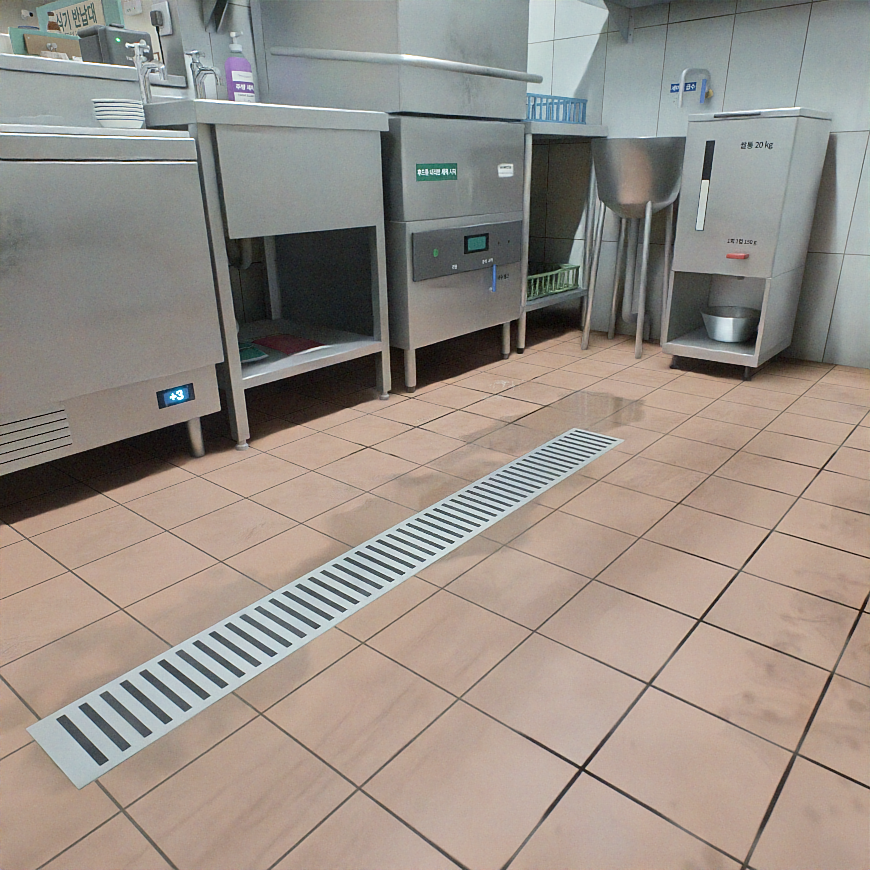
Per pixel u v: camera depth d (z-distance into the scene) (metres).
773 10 2.437
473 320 2.495
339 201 1.937
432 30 2.025
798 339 2.687
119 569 1.347
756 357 2.378
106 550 1.415
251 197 1.724
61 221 1.403
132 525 1.513
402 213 2.120
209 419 2.144
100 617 1.205
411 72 2.000
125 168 1.474
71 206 1.411
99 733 0.955
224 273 1.732
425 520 1.511
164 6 2.132
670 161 2.497
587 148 3.002
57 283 1.423
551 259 3.270
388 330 2.229
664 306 2.851
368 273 2.288
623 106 2.854
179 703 1.005
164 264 1.586
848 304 2.547
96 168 1.431
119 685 1.042
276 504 1.597
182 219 1.594
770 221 2.230
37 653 1.119
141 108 1.540
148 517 1.546
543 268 3.311
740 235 2.298
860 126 2.374
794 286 2.516
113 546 1.430
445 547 1.402
